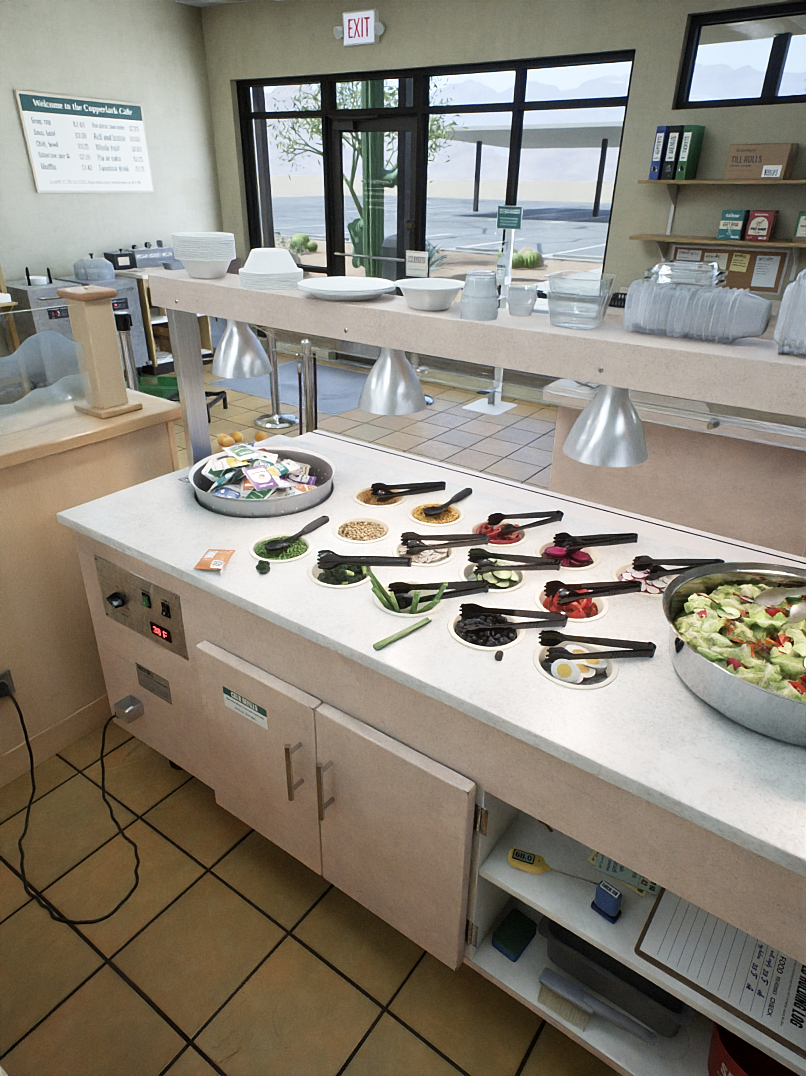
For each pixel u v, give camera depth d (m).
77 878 2.008
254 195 7.386
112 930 1.875
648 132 4.968
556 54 5.137
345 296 1.623
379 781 1.519
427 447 5.150
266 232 10.688
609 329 1.385
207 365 7.194
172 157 6.935
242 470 2.046
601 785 1.217
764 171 4.452
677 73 4.758
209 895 1.962
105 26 6.153
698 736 1.237
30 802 2.186
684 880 1.186
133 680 2.137
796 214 4.648
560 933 1.678
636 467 3.397
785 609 1.403
